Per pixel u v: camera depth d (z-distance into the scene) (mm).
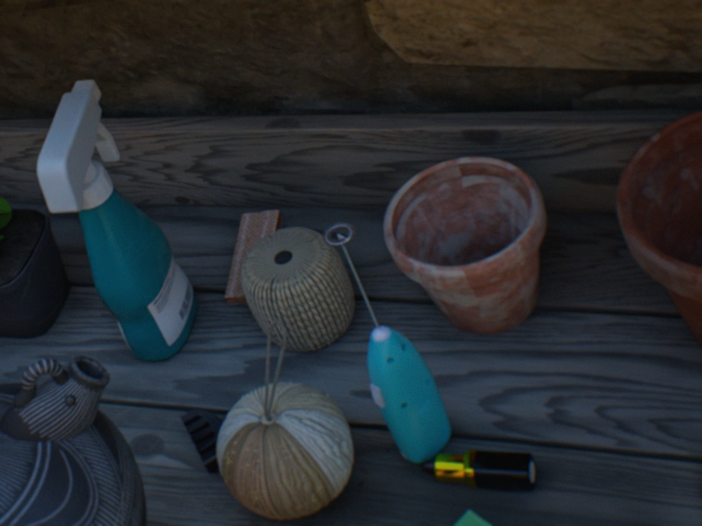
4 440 908
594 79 1082
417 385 960
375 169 1158
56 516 884
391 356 939
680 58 1029
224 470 992
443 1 1061
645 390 984
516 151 1090
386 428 1040
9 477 892
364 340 1098
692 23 1001
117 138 1244
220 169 1225
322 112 1203
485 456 966
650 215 965
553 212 1123
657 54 1033
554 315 1053
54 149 1044
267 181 1215
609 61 1053
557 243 1100
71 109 1067
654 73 1059
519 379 1025
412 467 1004
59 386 914
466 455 972
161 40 1198
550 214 1123
